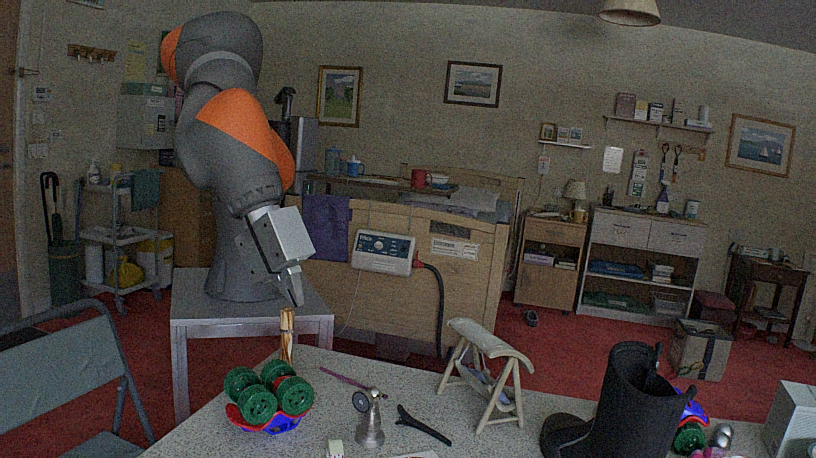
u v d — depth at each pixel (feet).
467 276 7.381
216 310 4.291
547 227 12.387
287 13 14.728
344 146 15.011
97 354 3.472
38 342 3.041
